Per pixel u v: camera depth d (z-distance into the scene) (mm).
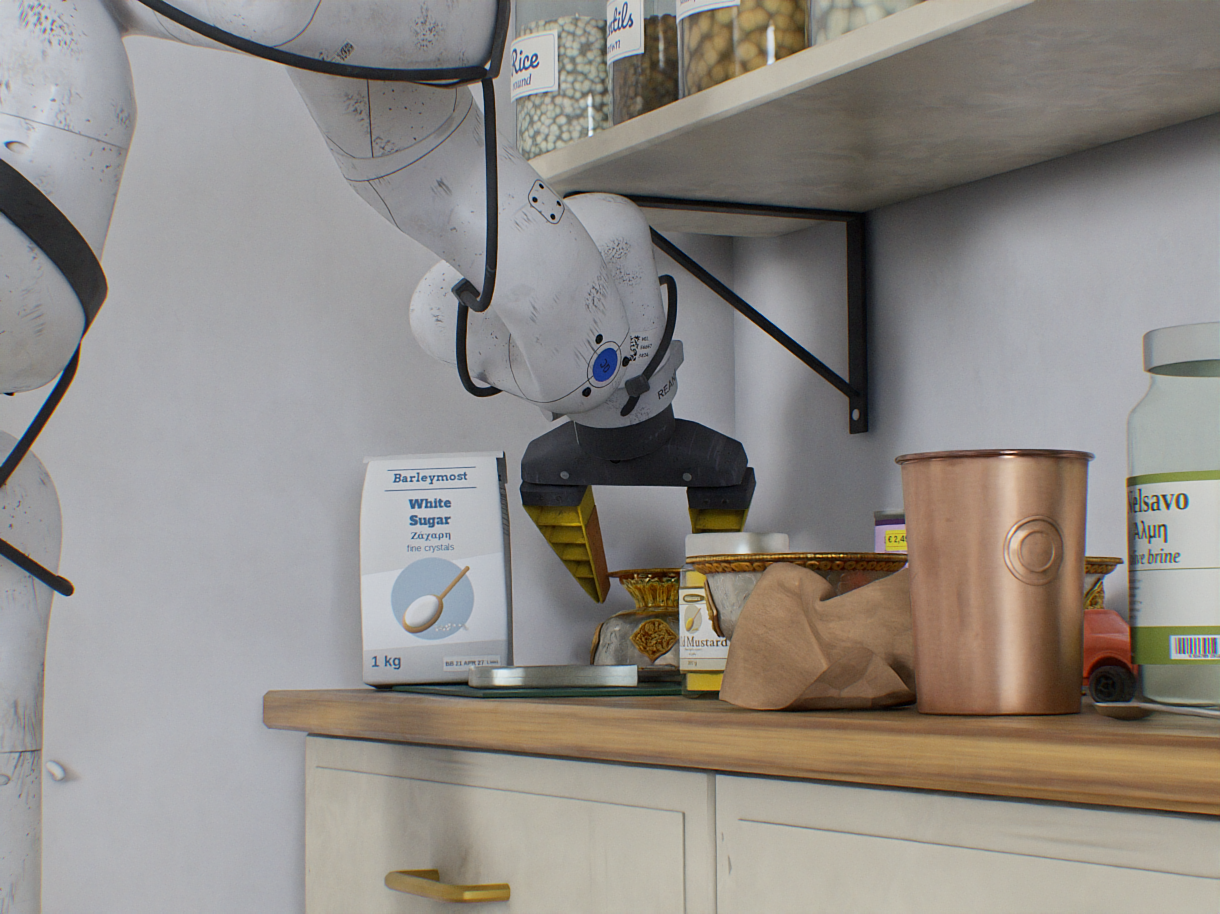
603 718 1247
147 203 1748
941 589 1087
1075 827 953
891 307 1747
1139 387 1506
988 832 1003
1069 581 1087
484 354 1513
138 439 1735
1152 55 1292
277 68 1795
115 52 1232
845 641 1155
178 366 1750
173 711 1734
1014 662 1075
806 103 1402
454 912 1468
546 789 1365
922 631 1098
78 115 1207
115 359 1731
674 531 1909
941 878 1028
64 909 1694
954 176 1632
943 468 1085
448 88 1339
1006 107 1417
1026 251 1609
